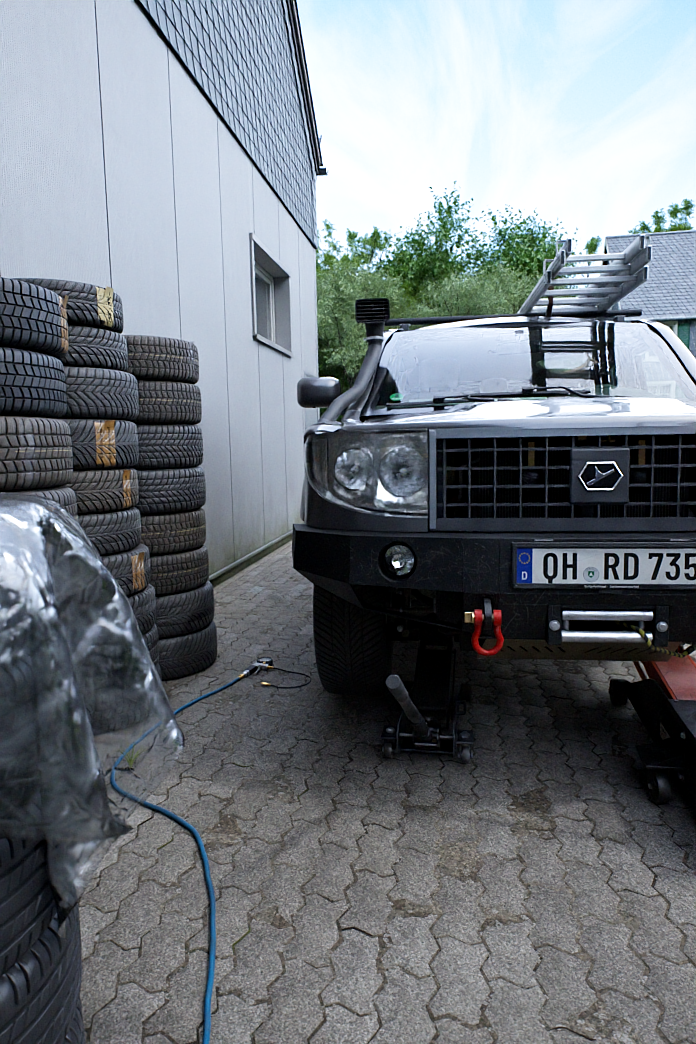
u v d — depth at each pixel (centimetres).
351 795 224.8
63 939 106.1
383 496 216.4
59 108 339.1
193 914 169.1
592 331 389.3
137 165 422.8
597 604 190.9
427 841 198.0
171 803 221.7
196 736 272.4
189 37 499.9
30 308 203.7
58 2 338.5
